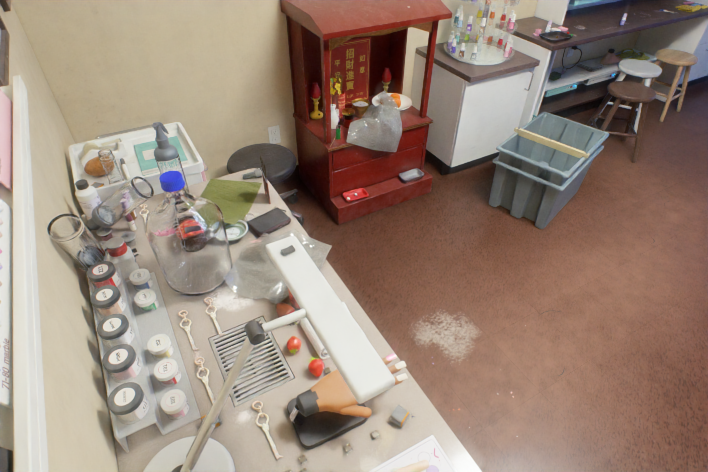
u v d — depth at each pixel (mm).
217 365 1013
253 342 650
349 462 861
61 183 1358
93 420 805
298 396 867
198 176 1598
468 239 2487
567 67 3589
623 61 3349
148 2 1928
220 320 1108
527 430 1683
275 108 2529
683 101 3890
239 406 941
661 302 2168
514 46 2905
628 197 2812
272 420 920
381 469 850
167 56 2090
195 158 1631
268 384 981
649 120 3609
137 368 921
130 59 2020
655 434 1680
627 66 3277
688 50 3593
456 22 2589
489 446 1636
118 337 963
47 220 1010
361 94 2675
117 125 2157
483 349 1949
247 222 1369
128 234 1281
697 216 2679
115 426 838
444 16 2173
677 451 1635
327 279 1217
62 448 617
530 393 1797
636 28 2966
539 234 2530
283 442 887
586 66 3545
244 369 1008
